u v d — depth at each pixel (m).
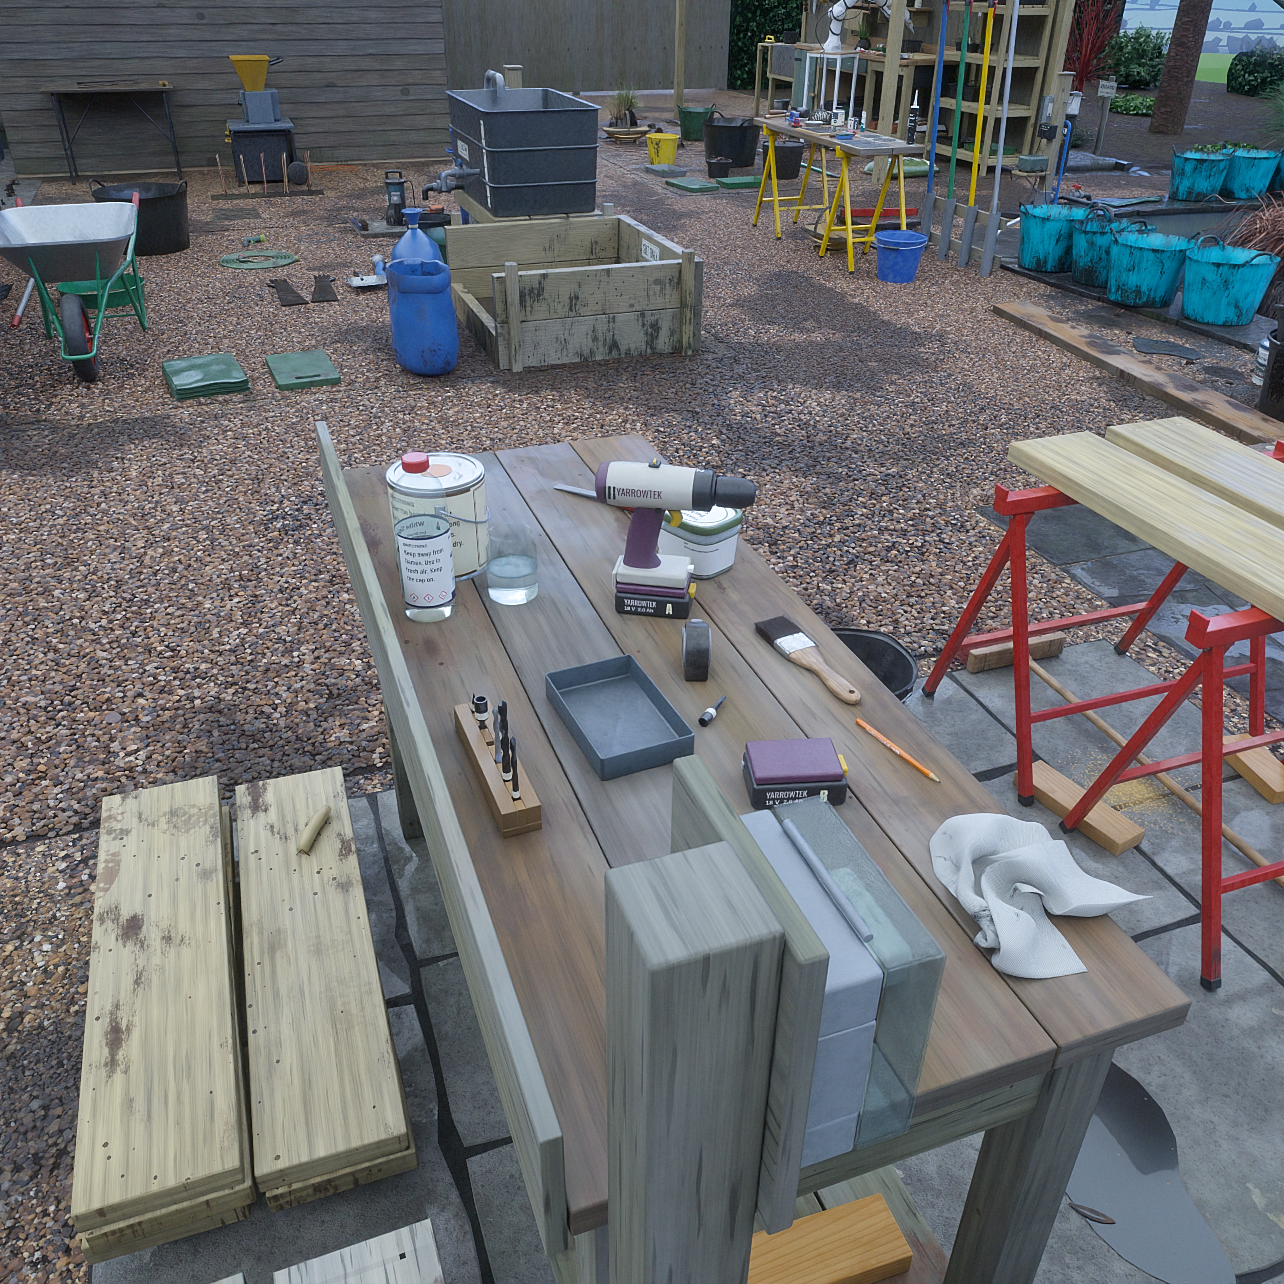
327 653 3.139
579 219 6.171
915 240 6.848
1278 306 4.723
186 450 4.396
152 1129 1.646
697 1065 0.634
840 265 7.159
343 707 2.918
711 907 0.616
